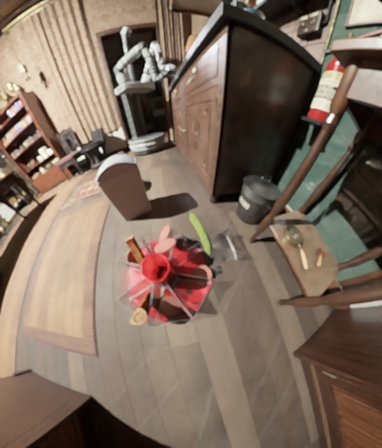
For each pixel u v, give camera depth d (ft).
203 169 2.274
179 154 4.440
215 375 0.736
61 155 3.725
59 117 2.413
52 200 3.553
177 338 1.072
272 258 1.622
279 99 0.723
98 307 1.250
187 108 1.885
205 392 0.595
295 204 1.708
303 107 0.730
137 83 2.114
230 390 0.576
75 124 3.166
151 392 0.585
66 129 2.997
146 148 4.392
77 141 3.827
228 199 2.497
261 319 1.110
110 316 1.193
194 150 2.422
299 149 1.212
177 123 3.224
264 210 1.627
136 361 0.846
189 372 0.785
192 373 0.775
